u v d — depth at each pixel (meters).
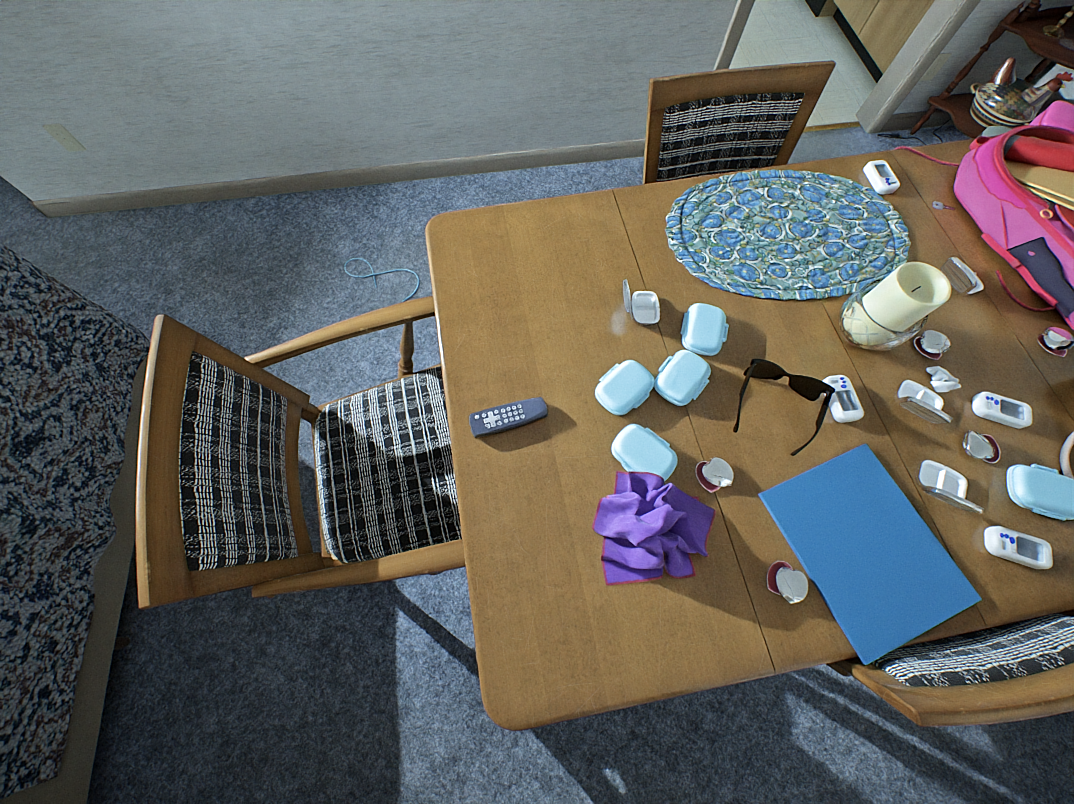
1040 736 1.319
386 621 1.435
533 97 1.884
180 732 1.324
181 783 1.278
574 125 2.026
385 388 1.250
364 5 1.517
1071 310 0.966
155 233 2.034
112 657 1.397
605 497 0.847
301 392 1.172
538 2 1.578
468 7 1.563
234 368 0.987
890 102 2.133
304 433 1.674
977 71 2.058
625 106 1.977
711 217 1.098
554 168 2.185
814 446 0.884
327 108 1.809
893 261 1.050
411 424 1.198
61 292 1.238
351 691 1.363
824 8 2.608
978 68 2.045
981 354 0.961
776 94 1.199
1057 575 0.794
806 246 1.065
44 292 1.194
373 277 1.941
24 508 1.086
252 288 1.920
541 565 0.801
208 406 0.888
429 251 1.068
